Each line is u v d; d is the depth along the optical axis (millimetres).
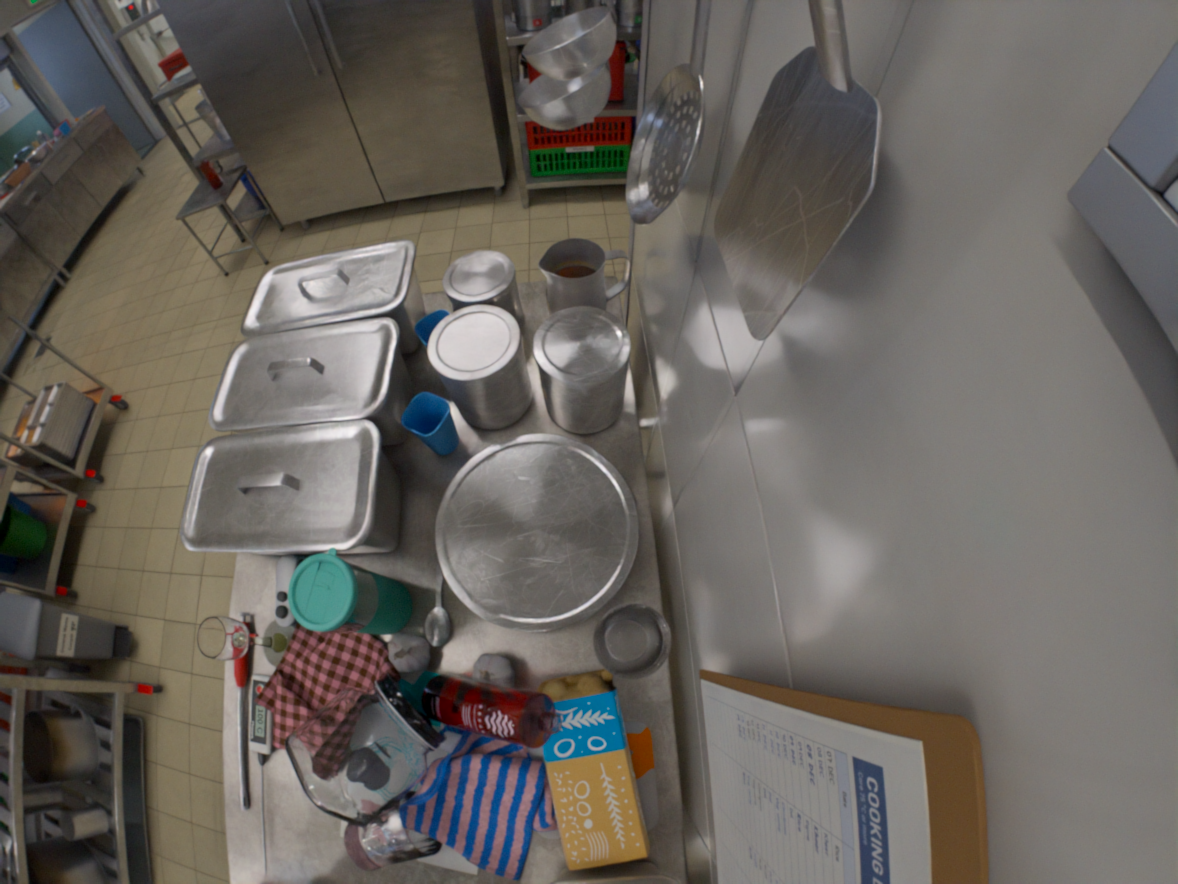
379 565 619
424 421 669
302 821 448
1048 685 74
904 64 101
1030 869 60
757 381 278
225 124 1495
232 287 2104
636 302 770
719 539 385
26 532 1162
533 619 528
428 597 600
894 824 97
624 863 432
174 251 2343
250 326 642
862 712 127
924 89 97
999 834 75
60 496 1367
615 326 606
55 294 2343
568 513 586
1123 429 59
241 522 495
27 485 1569
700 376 412
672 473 579
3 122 2319
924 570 130
